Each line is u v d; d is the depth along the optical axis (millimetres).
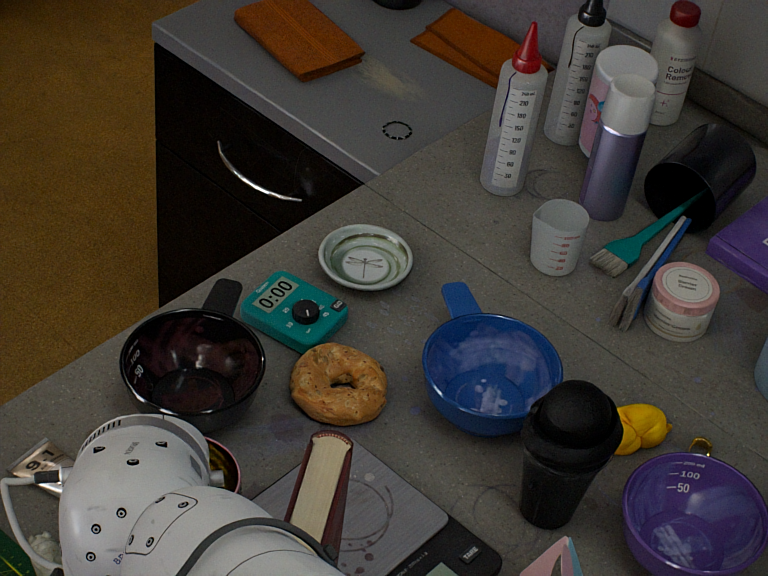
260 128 1755
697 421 1302
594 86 1461
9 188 2775
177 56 1806
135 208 2770
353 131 1682
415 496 1177
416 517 1161
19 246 2656
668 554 1178
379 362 1315
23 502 1154
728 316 1412
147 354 1255
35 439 1204
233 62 1761
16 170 2818
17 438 1202
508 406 1283
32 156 2855
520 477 1231
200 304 1345
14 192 2768
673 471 1204
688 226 1500
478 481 1223
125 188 2811
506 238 1463
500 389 1298
